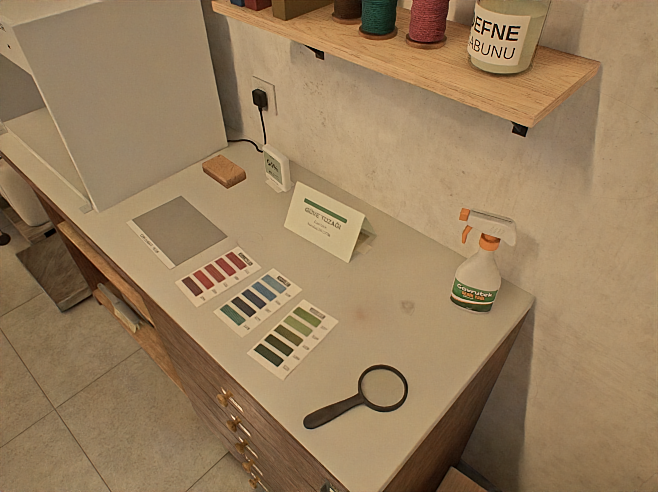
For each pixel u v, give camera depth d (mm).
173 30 1063
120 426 1701
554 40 672
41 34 880
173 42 1077
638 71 621
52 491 1549
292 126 1216
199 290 964
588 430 1046
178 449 1638
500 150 827
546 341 992
